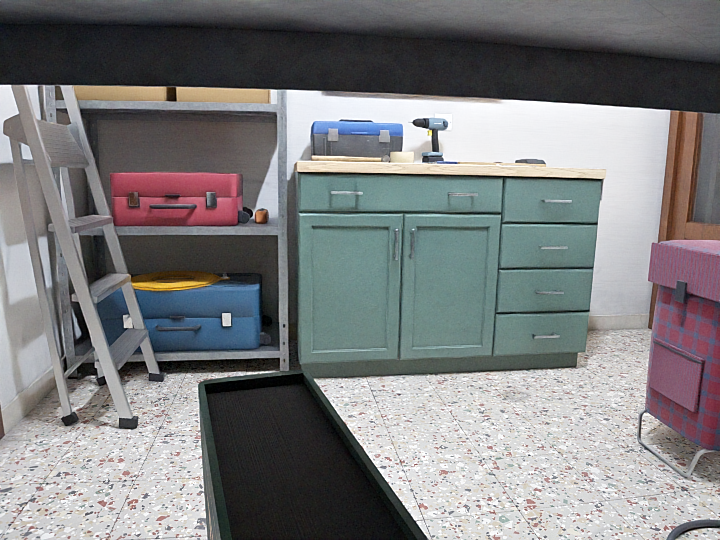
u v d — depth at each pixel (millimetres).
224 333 2157
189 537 1177
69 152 1723
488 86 275
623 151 2740
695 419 1414
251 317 2162
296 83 261
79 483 1368
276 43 256
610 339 2732
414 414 1838
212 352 2144
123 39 245
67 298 2013
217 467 129
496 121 2609
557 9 212
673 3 197
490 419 1806
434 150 2467
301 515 115
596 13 215
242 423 159
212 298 2123
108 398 1906
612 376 2210
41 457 1485
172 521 1230
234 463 136
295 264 2520
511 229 2109
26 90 1459
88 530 1182
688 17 212
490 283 2138
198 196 2057
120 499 1308
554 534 1206
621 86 286
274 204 2522
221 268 2540
